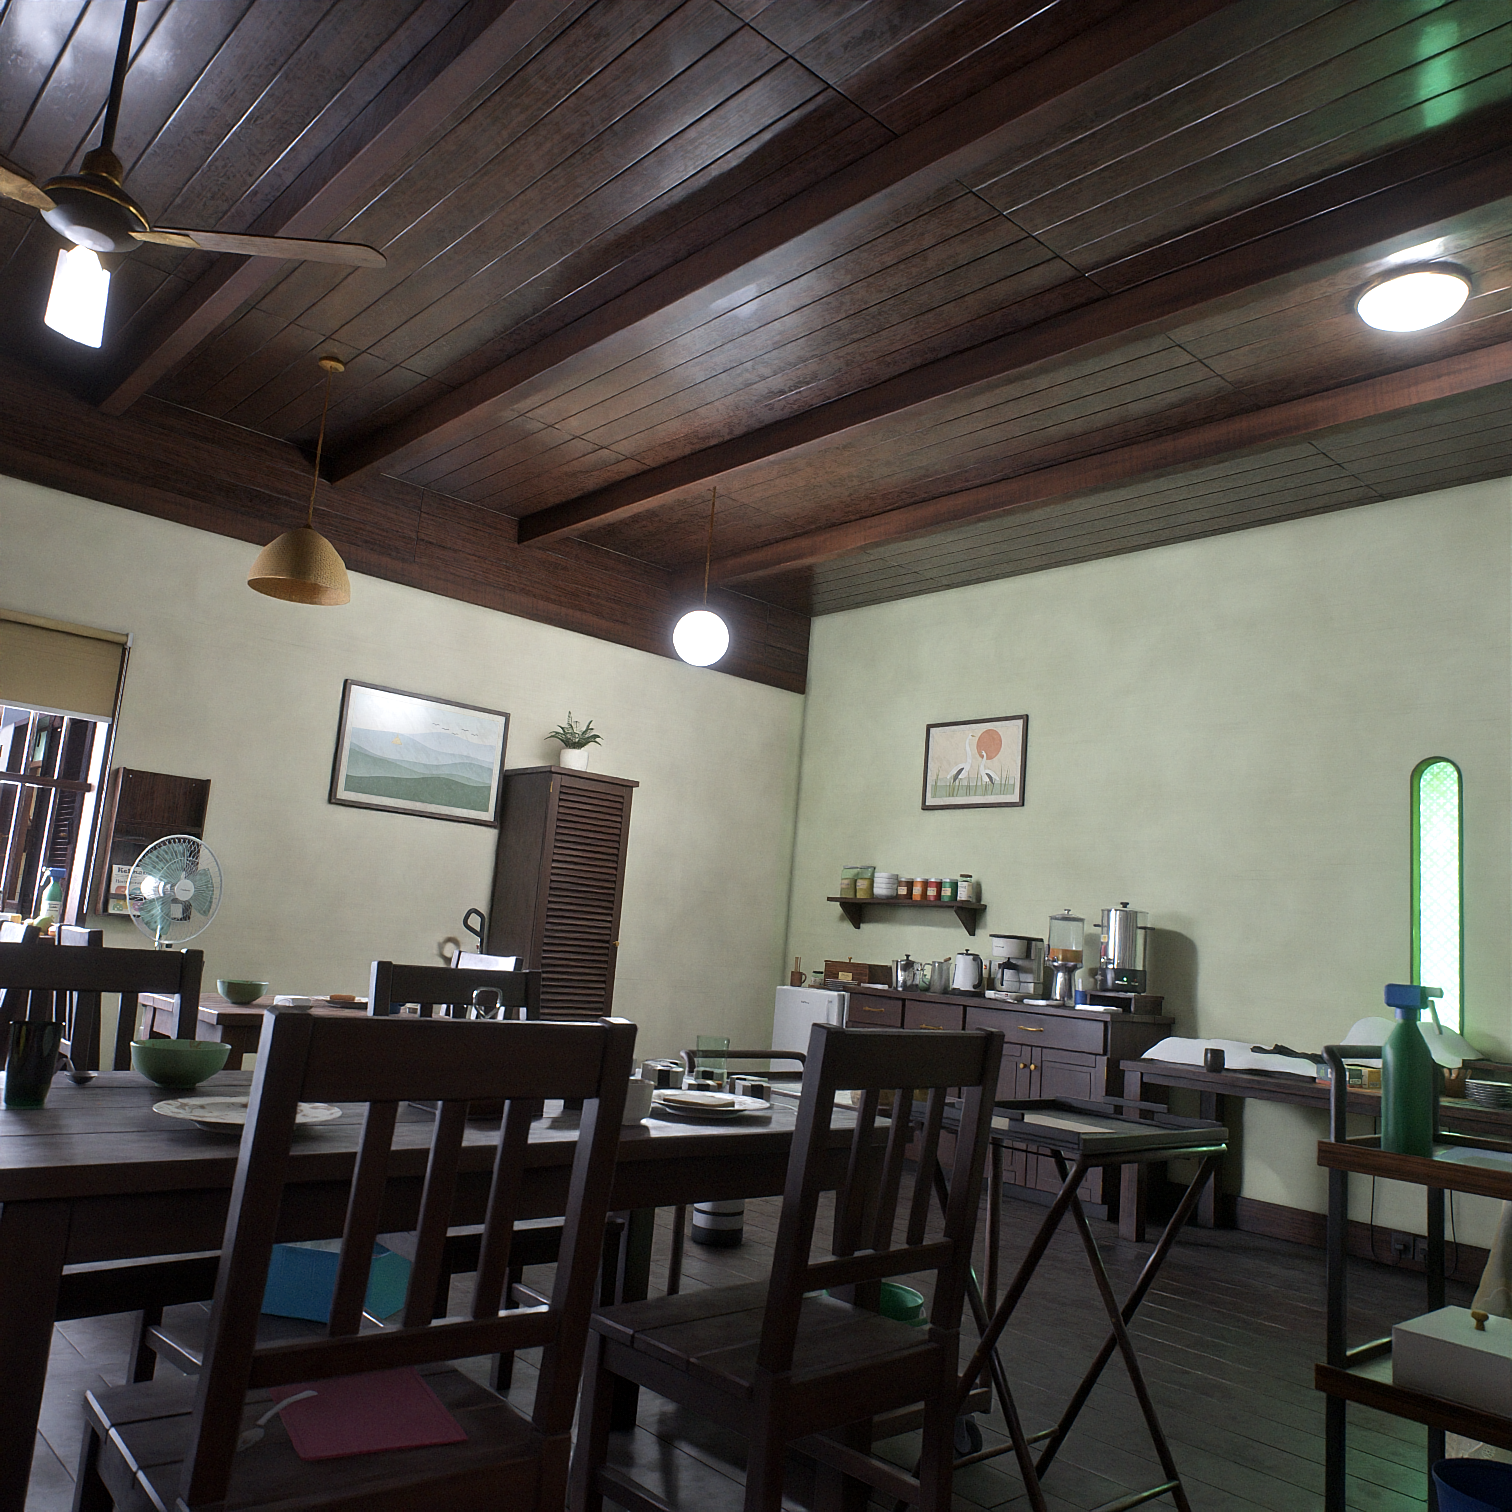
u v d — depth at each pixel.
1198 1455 2.759
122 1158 1.409
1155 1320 3.828
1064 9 2.812
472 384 4.959
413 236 3.966
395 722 6.069
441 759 6.224
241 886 5.537
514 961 4.240
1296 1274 4.613
